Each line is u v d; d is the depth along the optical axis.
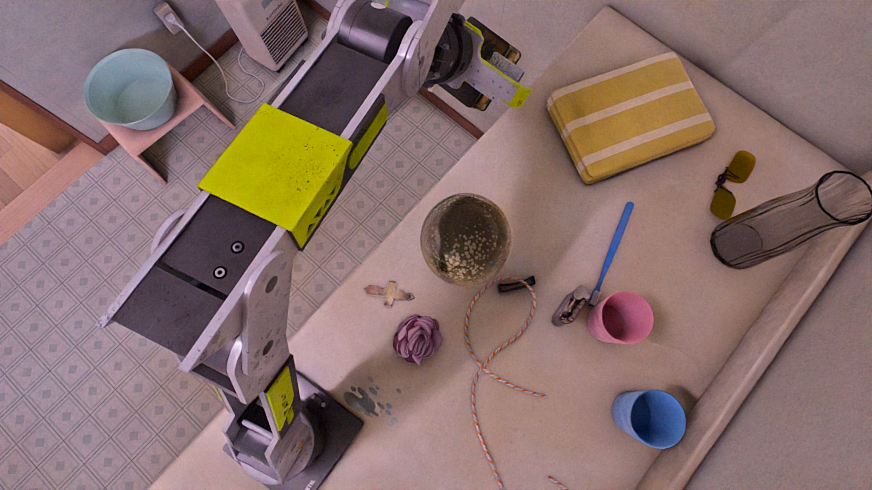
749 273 0.712
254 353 0.305
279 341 0.339
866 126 0.689
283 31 1.573
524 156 0.760
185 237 0.274
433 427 0.660
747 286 0.707
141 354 1.452
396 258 0.720
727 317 0.696
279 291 0.300
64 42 1.282
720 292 0.705
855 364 0.486
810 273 0.656
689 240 0.725
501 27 1.088
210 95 1.672
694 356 0.682
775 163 0.756
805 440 0.468
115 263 1.523
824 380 0.507
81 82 1.389
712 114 0.778
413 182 1.588
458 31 0.443
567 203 0.741
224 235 0.277
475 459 0.649
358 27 0.339
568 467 0.647
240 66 1.695
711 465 0.565
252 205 0.281
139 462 1.377
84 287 1.504
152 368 1.442
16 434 1.397
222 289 0.264
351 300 0.704
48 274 1.515
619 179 0.750
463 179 0.751
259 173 0.290
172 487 0.642
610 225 0.731
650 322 0.615
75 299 1.495
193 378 1.434
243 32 1.510
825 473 0.421
